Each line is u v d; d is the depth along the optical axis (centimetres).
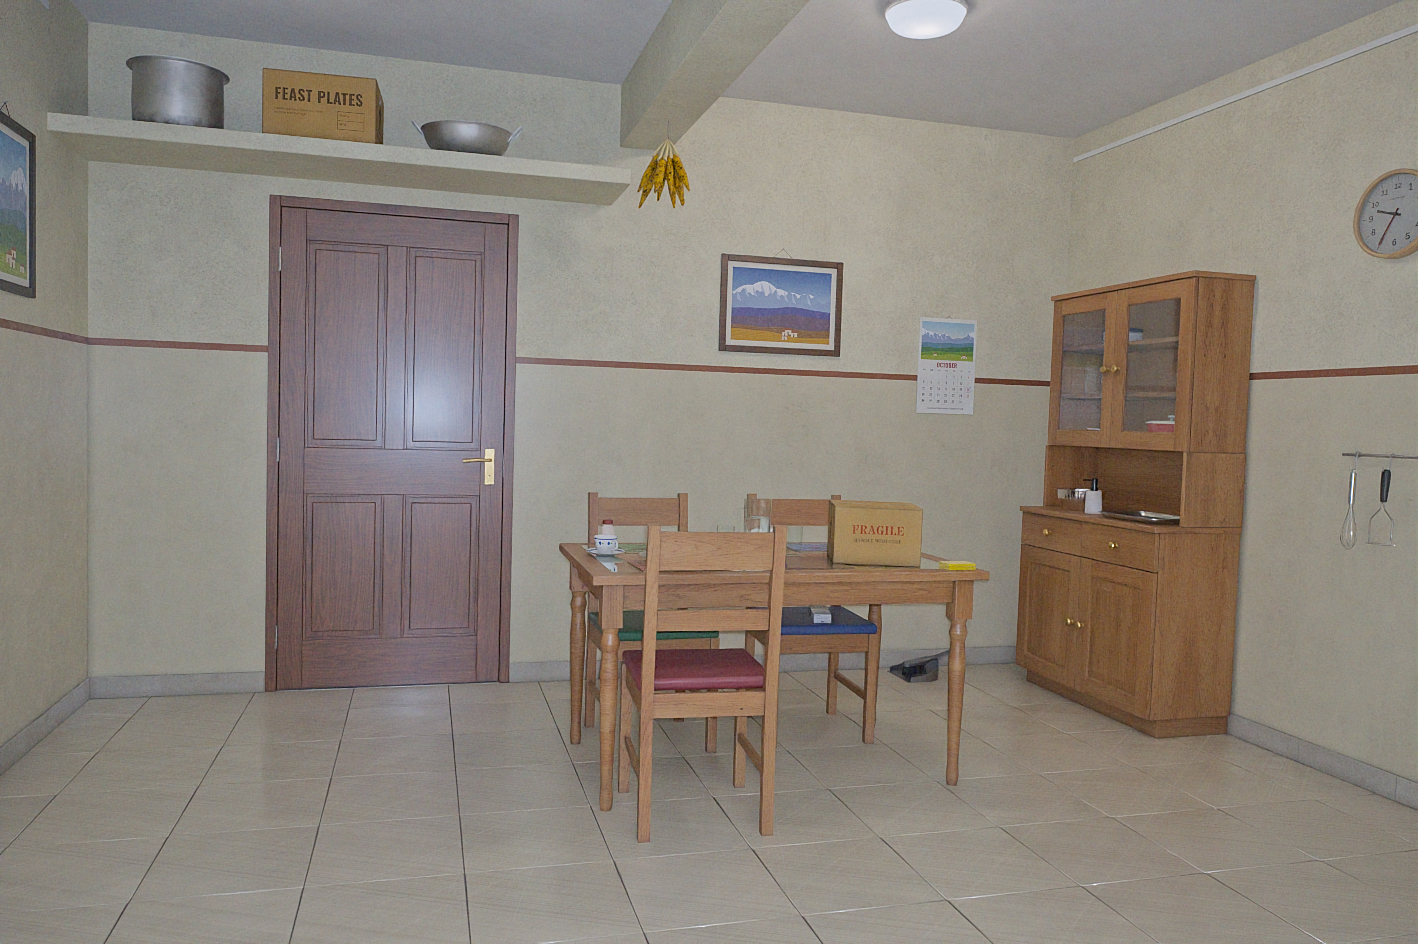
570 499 467.0
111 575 418.5
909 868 281.8
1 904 246.5
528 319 457.4
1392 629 348.8
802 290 490.1
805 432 495.5
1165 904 265.0
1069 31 384.9
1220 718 416.4
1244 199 415.2
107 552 417.7
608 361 468.0
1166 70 423.1
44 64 360.0
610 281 466.2
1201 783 357.7
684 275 475.3
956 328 513.4
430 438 449.2
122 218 412.3
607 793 315.3
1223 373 406.1
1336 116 373.7
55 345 375.3
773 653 297.8
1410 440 343.6
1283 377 394.9
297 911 247.9
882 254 501.0
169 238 417.3
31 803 308.5
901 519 345.8
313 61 427.9
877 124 496.5
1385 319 353.3
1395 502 348.5
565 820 308.0
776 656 298.2
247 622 433.3
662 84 380.8
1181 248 449.4
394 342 442.7
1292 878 282.9
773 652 297.8
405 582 450.5
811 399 495.4
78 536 404.0
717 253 478.9
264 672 436.2
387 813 309.2
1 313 327.1
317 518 438.6
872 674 388.8
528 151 453.3
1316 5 355.1
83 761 345.8
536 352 459.2
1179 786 354.0
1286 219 394.7
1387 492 344.8
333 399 437.7
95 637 418.2
